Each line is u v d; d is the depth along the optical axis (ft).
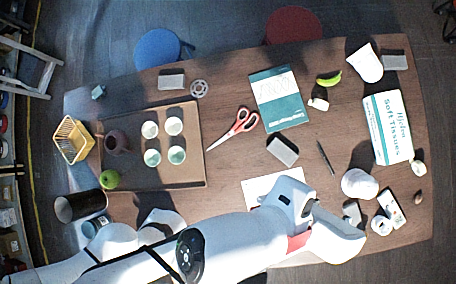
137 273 0.948
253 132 2.518
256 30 5.052
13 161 5.569
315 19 3.408
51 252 5.720
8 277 0.849
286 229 0.947
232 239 0.798
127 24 5.617
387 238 2.208
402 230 2.183
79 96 2.924
